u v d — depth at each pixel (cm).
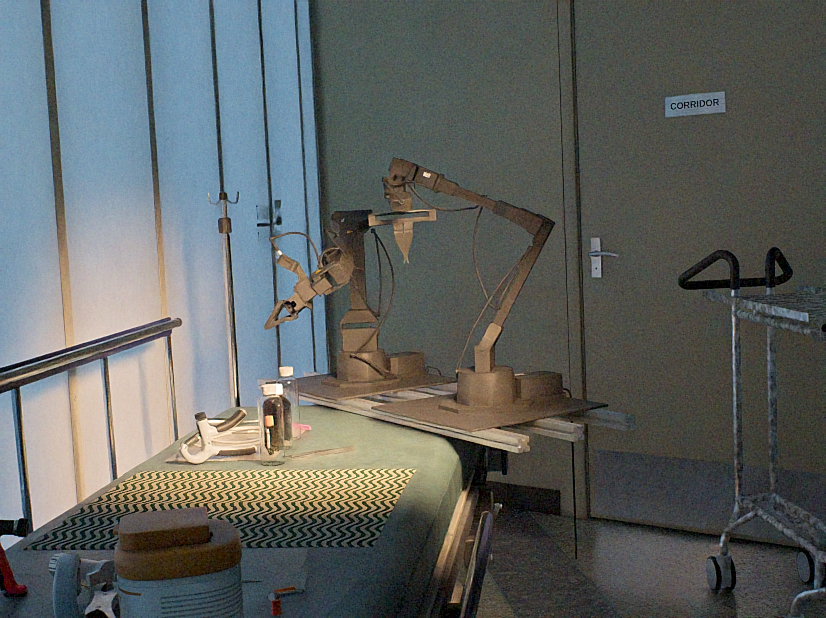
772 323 318.1
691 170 394.1
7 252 215.5
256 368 386.3
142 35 289.7
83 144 251.7
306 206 469.2
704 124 389.5
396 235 249.2
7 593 148.2
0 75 215.1
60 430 235.3
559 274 428.6
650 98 400.7
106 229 263.0
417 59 459.1
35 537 176.7
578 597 347.9
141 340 253.1
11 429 214.8
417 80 460.1
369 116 477.3
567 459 434.6
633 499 420.6
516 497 450.1
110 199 266.0
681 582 357.0
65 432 237.6
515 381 255.3
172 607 113.6
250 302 381.8
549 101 423.9
